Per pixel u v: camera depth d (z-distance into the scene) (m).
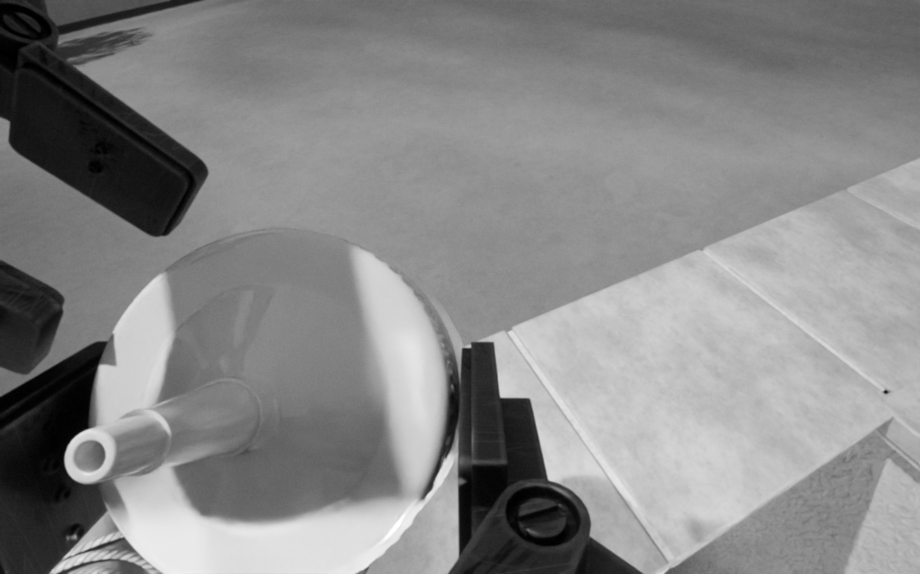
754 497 0.352
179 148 0.108
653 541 0.332
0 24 0.097
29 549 0.076
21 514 0.075
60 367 0.088
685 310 0.484
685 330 0.465
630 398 0.413
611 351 0.449
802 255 0.540
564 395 0.416
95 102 0.099
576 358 0.444
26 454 0.076
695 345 0.452
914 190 0.627
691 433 0.389
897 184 0.638
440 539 0.335
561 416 0.401
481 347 0.094
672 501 0.351
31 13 0.101
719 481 0.360
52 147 0.107
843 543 0.510
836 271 0.521
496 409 0.074
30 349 0.085
